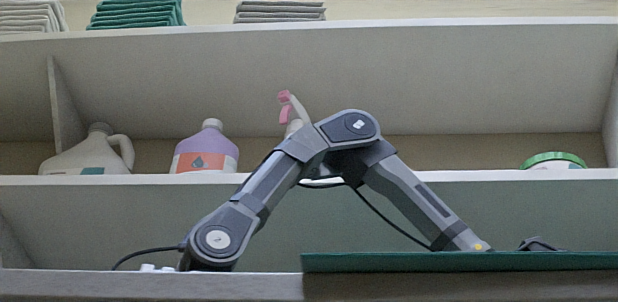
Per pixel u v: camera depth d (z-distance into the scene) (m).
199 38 1.555
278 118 1.711
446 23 1.501
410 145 1.710
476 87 1.612
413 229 1.354
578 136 1.688
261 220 1.053
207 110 1.704
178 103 1.693
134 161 1.746
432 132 1.717
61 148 1.645
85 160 1.526
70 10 2.127
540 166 1.376
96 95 1.687
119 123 1.749
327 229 1.367
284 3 1.620
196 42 1.563
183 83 1.648
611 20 1.473
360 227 1.358
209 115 1.715
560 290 0.692
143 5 1.662
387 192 1.173
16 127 1.777
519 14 1.961
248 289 0.721
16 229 1.424
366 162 1.158
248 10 1.614
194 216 1.360
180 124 1.741
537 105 1.639
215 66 1.608
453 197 1.285
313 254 0.703
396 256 0.702
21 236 1.440
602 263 0.699
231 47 1.568
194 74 1.628
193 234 0.982
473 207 1.301
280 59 1.585
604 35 1.490
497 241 1.368
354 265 0.719
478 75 1.587
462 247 1.113
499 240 1.366
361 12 2.012
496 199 1.283
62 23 1.756
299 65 1.595
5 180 1.334
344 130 1.157
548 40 1.509
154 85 1.657
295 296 0.713
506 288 0.699
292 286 0.720
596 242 1.357
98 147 1.567
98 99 1.696
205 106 1.696
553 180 1.241
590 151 1.658
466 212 1.312
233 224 1.005
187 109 1.705
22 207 1.372
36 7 1.701
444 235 1.123
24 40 1.580
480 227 1.341
